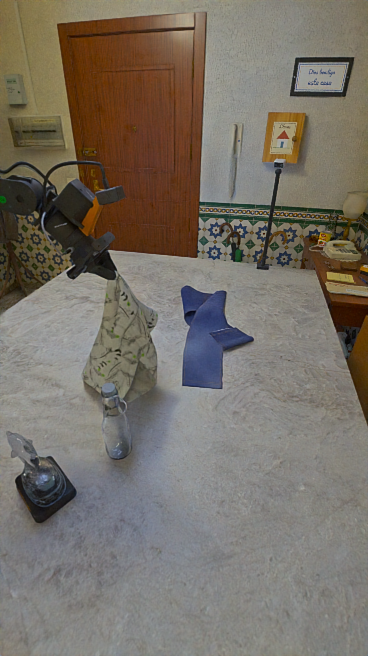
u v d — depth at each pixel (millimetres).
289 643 384
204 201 2393
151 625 399
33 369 846
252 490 561
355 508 532
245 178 2237
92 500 543
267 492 558
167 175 2351
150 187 2429
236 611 413
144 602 421
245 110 2008
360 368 1274
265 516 522
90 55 2024
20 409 723
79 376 824
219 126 2092
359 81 1793
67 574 448
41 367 854
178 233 2588
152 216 2557
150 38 1905
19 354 903
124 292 630
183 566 459
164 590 433
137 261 1566
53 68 2110
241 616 408
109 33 1931
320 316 1106
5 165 2586
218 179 2282
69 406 733
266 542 487
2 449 629
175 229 2575
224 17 1769
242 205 2347
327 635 389
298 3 1664
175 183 2371
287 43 1773
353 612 409
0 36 2064
